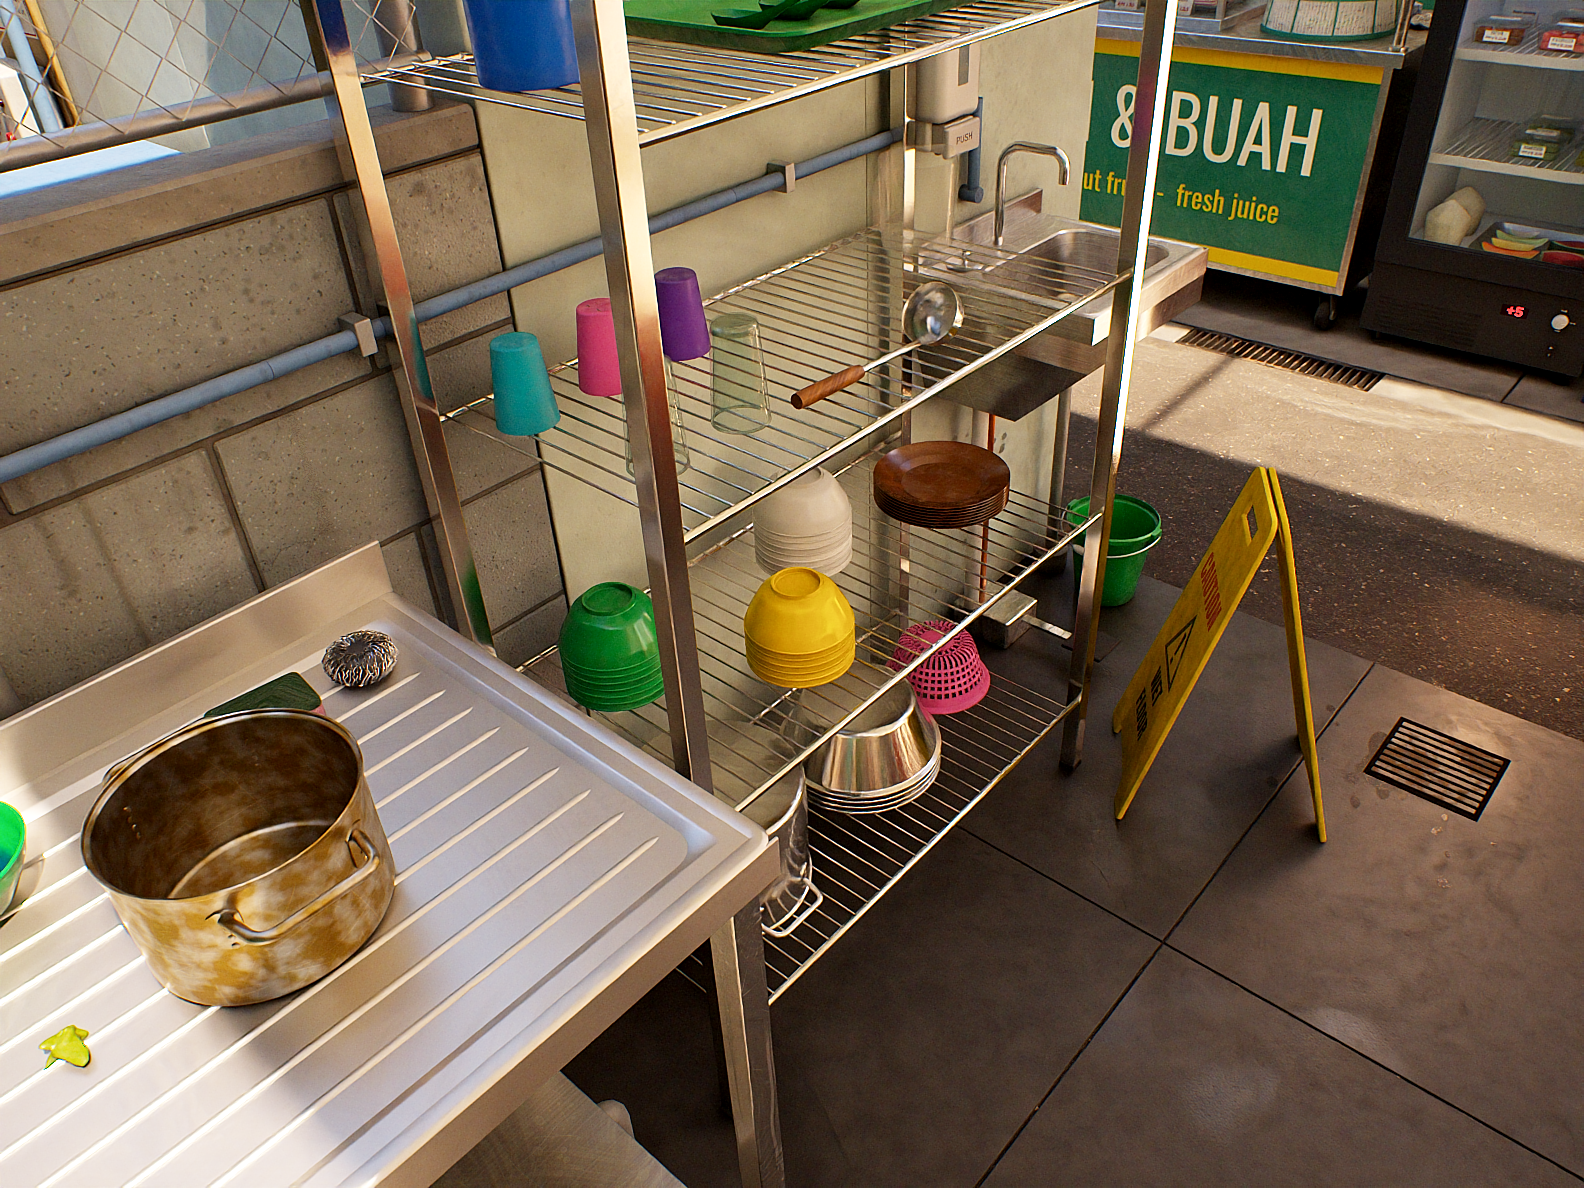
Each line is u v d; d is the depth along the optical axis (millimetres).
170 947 855
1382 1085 1698
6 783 1091
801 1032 1816
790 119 1721
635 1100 1737
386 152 1278
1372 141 3417
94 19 1923
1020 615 2549
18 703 1114
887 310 2067
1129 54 3776
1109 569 2590
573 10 883
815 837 2142
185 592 1287
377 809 1066
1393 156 3571
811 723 1935
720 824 1022
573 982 896
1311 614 2613
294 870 851
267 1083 844
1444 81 3244
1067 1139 1656
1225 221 3815
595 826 1036
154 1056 868
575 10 881
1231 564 1929
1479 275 3403
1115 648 2544
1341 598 2655
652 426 1068
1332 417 3348
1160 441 3284
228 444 1264
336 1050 865
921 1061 1766
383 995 900
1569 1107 1656
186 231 1159
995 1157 1640
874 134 1873
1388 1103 1675
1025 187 2259
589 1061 1793
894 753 1917
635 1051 1803
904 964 1909
